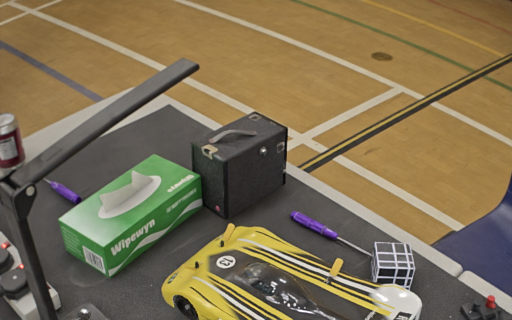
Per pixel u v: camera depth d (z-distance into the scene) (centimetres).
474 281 102.0
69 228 96.4
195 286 83.7
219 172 102.2
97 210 98.7
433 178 247.3
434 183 245.0
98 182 115.3
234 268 87.1
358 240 106.8
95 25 349.7
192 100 281.9
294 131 265.6
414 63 322.0
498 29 374.7
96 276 98.4
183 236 105.6
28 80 298.9
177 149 123.4
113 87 290.7
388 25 359.2
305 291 82.9
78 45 328.4
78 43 330.5
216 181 104.3
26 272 71.3
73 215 97.8
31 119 270.3
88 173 117.3
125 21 352.7
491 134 275.1
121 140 125.4
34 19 364.1
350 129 269.2
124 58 314.1
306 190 115.6
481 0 416.3
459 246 150.4
